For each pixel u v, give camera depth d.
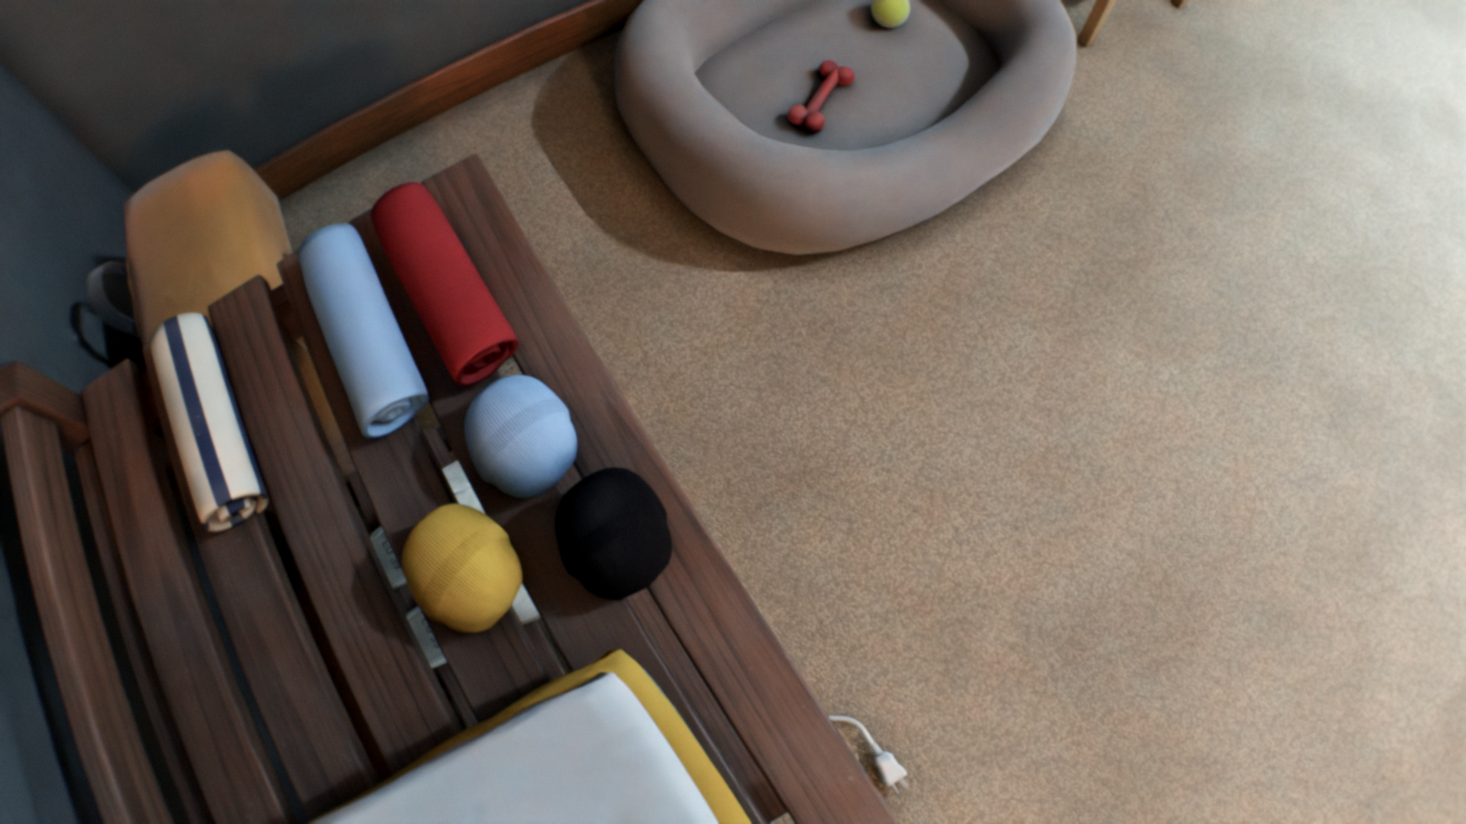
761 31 1.206
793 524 0.981
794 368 1.056
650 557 0.423
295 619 0.443
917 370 1.061
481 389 0.499
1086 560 0.974
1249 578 0.969
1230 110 1.272
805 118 1.105
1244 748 0.888
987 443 1.027
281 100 0.995
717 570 0.463
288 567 0.879
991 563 0.970
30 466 0.405
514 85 1.224
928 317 1.090
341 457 0.897
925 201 1.054
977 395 1.051
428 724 0.425
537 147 1.177
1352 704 0.906
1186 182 1.202
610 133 1.189
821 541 0.975
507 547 0.433
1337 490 1.017
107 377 0.494
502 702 0.431
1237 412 1.055
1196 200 1.189
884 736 0.894
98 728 0.354
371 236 0.538
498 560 0.420
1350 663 0.927
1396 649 0.933
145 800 0.359
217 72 0.888
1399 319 1.130
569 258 1.107
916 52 1.196
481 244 0.537
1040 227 1.153
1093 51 1.302
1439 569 0.976
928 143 1.070
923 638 0.936
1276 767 0.878
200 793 0.413
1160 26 1.343
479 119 1.197
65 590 0.386
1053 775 0.879
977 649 0.932
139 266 0.650
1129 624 0.945
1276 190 1.210
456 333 0.469
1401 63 1.378
